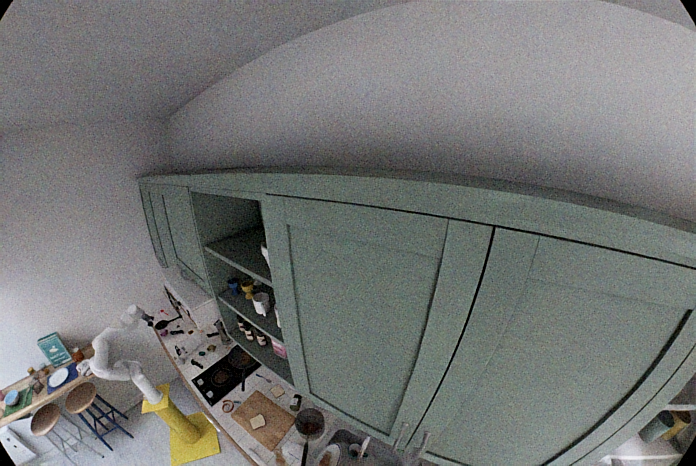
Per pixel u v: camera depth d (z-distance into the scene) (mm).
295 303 462
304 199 355
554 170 369
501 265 221
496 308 235
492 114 412
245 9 410
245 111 847
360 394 457
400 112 529
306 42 598
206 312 774
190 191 636
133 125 1187
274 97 738
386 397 411
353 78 563
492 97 399
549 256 187
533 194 186
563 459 196
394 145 566
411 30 435
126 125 1137
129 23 299
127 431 1007
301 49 616
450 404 314
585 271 164
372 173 330
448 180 263
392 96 525
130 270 1358
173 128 1379
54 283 788
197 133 1147
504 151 424
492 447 294
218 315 829
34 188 621
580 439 179
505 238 212
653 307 115
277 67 690
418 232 268
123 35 332
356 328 390
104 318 1143
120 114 973
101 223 1111
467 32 370
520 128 387
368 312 362
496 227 215
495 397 269
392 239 291
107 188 1117
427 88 472
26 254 598
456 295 262
